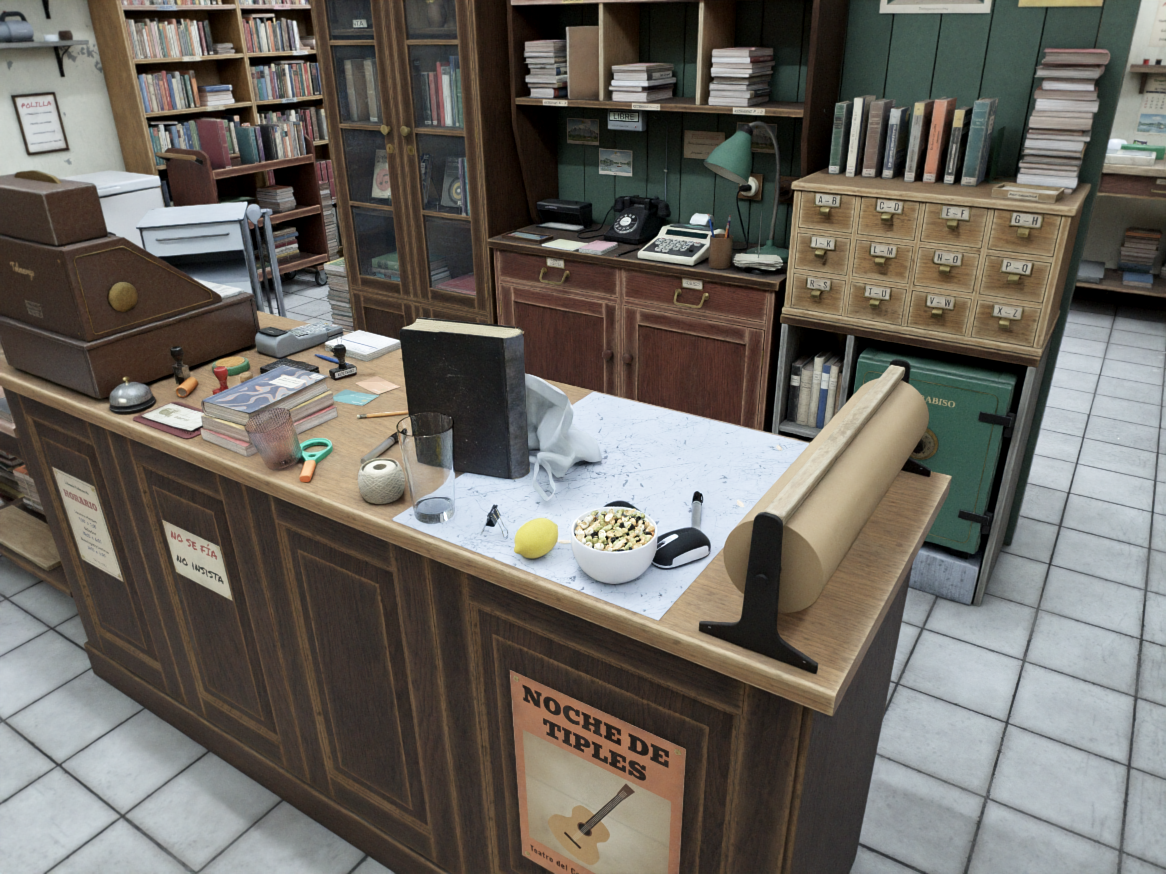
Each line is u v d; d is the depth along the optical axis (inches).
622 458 59.93
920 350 101.43
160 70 214.01
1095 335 191.60
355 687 64.74
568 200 129.90
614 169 127.20
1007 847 73.98
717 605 44.88
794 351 108.66
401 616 57.54
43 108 193.15
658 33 115.80
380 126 129.72
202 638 76.57
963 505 99.52
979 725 86.91
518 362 54.12
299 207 227.97
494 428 56.02
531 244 120.67
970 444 96.36
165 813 78.48
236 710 79.21
